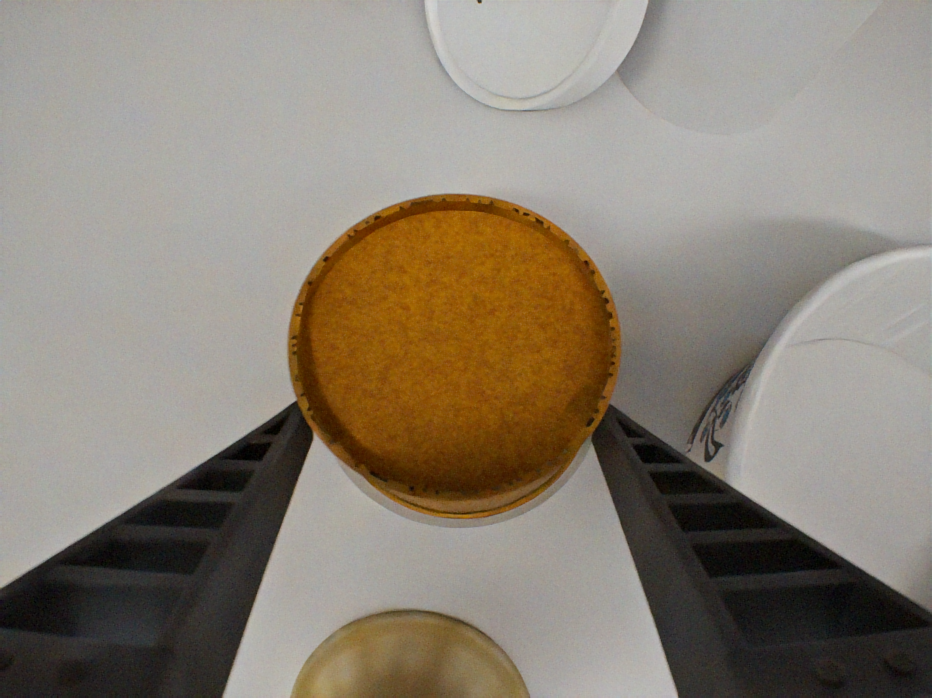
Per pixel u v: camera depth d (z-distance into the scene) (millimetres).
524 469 150
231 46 265
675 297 241
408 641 203
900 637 79
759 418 224
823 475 220
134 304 240
